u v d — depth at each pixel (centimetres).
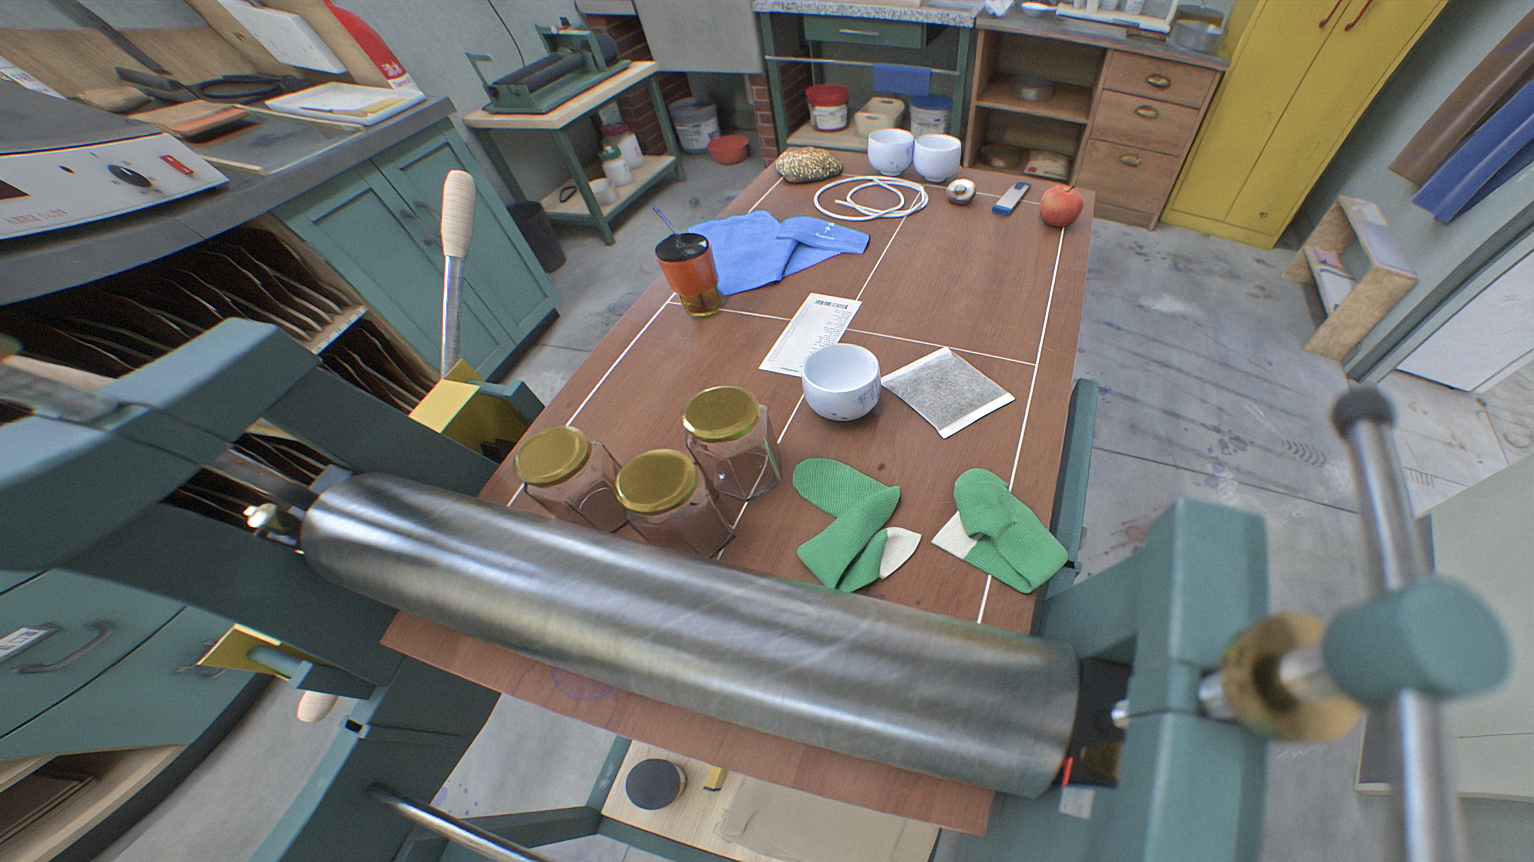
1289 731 14.3
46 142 72.9
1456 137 136.6
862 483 51.4
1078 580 140.4
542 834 75.1
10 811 91.6
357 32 121.2
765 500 51.0
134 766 97.5
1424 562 121.8
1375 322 169.9
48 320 90.8
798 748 40.1
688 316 64.0
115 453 25.0
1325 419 174.0
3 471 23.1
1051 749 29.3
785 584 35.2
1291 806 111.9
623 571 33.5
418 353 133.8
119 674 88.9
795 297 66.1
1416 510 156.0
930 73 183.2
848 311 64.8
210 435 28.1
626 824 93.1
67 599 81.9
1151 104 177.8
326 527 34.3
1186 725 19.0
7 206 71.5
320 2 99.6
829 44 224.1
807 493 51.1
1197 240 228.8
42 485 23.6
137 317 86.8
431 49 146.5
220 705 103.5
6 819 91.0
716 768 93.1
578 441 40.9
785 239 70.2
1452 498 119.4
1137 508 152.1
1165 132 186.1
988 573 47.7
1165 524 24.9
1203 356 186.4
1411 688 10.4
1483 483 110.4
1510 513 99.8
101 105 97.0
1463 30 153.5
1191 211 225.1
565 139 166.8
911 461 53.7
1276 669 15.2
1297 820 110.3
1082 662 33.0
